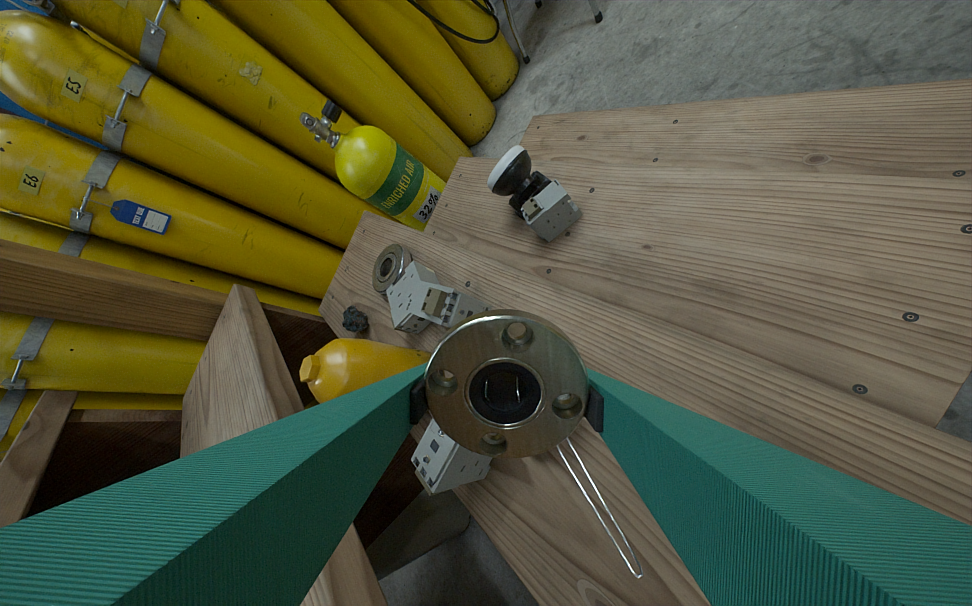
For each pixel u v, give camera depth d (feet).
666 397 0.841
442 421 0.259
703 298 1.338
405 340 1.653
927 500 0.551
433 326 1.537
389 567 2.360
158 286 1.915
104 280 1.704
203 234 3.031
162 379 3.255
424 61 3.790
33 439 1.440
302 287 3.892
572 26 4.218
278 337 2.181
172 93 2.663
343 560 0.719
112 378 2.998
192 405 1.882
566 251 1.838
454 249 1.594
